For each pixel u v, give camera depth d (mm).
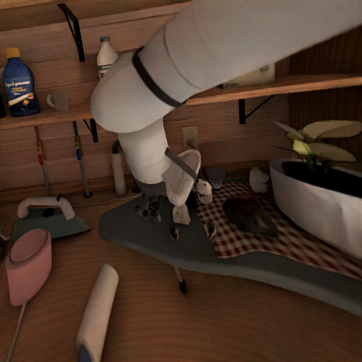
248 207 578
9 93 791
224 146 975
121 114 207
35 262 589
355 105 759
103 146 992
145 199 377
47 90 952
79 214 860
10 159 1016
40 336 545
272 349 509
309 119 866
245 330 518
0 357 550
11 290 597
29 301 600
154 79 174
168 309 531
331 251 575
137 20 891
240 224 574
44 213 771
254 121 951
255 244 559
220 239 569
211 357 491
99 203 903
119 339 509
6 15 711
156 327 513
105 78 226
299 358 511
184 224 625
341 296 511
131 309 537
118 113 208
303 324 543
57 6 688
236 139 968
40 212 791
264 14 114
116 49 912
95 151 997
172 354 491
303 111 879
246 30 121
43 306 582
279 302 559
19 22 808
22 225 755
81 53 910
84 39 909
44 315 568
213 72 148
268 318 537
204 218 636
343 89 772
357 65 744
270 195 717
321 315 561
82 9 756
